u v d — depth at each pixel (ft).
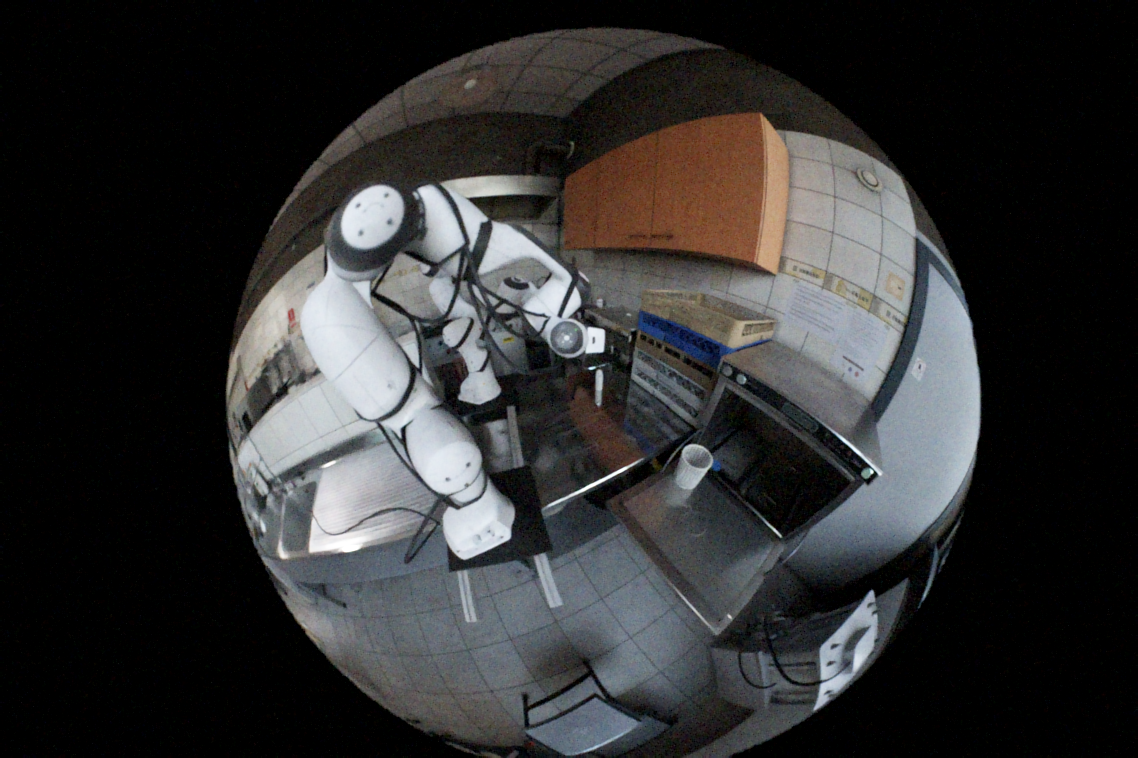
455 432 0.866
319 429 1.466
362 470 1.753
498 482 1.964
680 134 1.522
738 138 1.011
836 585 1.778
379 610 1.520
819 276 1.815
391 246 0.360
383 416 0.637
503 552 1.420
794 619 1.392
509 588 3.051
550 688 1.460
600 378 3.425
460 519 1.297
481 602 2.677
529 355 8.612
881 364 1.339
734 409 2.871
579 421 2.948
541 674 1.697
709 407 2.411
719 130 1.086
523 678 1.551
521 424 2.832
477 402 2.922
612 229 3.760
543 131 4.145
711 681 1.392
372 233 0.263
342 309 0.351
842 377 1.986
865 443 0.959
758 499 2.427
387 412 0.647
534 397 3.335
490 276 7.388
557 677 1.689
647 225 3.023
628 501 2.284
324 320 0.293
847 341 1.772
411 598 2.188
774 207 1.537
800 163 0.942
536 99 2.273
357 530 1.139
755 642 1.491
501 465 2.270
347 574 0.914
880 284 0.979
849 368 1.845
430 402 0.972
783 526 1.862
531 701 1.124
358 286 0.412
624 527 2.069
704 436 2.662
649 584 3.320
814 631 0.866
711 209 2.013
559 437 2.689
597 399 3.371
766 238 1.792
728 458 3.053
